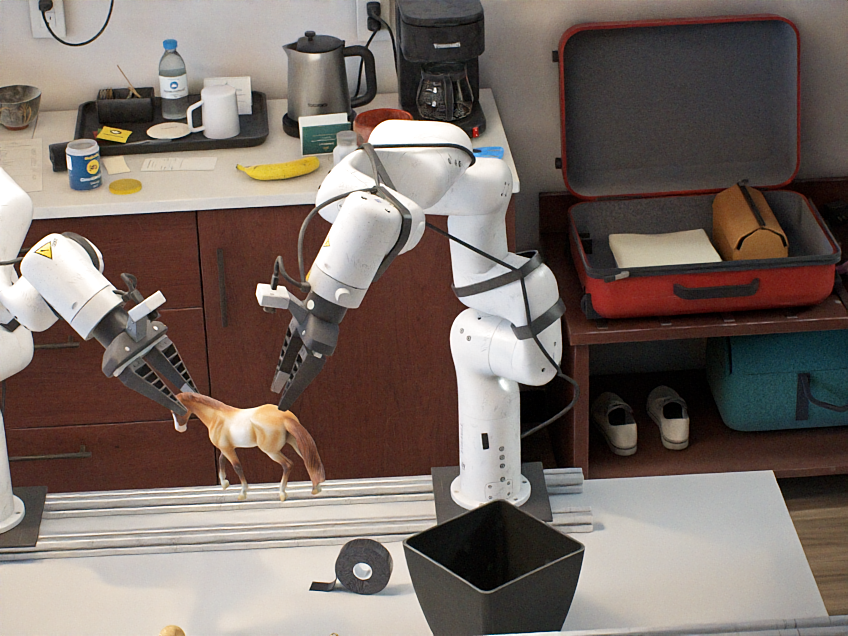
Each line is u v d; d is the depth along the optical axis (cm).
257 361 446.0
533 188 494.6
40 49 471.7
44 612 321.3
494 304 319.4
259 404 450.3
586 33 477.4
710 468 473.1
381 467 458.9
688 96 483.5
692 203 481.1
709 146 487.3
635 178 487.8
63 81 475.2
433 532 308.9
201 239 433.5
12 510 338.3
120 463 453.9
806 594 320.1
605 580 325.2
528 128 488.2
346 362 447.7
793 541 333.5
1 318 330.9
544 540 309.6
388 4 471.2
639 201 479.9
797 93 476.0
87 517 345.7
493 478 335.9
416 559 303.5
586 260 451.4
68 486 455.3
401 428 455.3
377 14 468.5
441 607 303.9
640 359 515.5
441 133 296.2
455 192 307.4
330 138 445.0
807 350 477.4
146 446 452.6
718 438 485.1
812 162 496.9
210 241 433.8
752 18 470.2
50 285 280.3
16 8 467.3
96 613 320.7
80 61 473.6
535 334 317.5
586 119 483.5
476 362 327.7
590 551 332.7
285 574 329.1
